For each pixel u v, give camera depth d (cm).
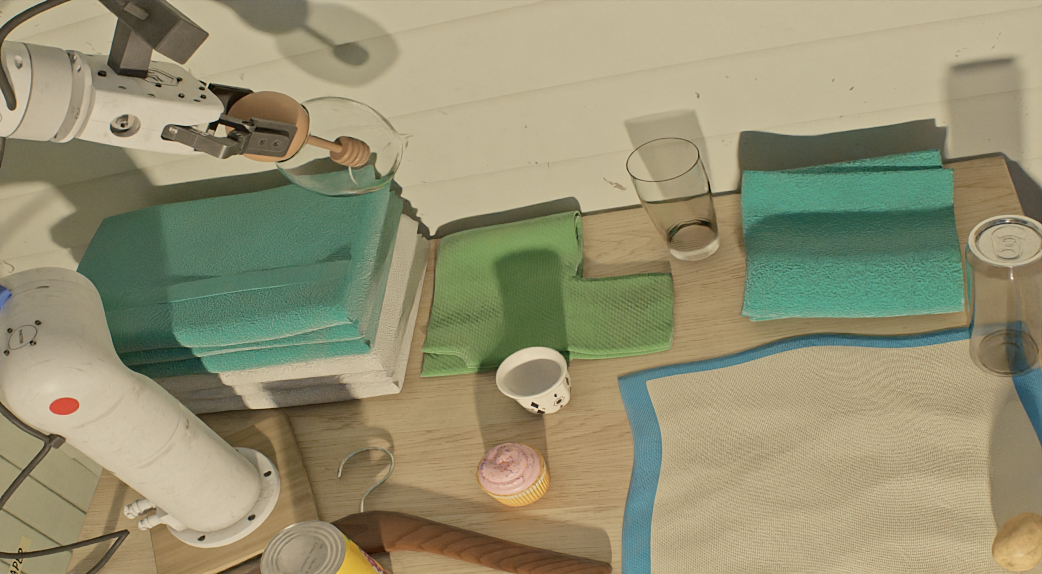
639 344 104.4
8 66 67.1
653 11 97.7
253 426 112.5
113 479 115.2
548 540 93.1
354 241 106.2
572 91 107.1
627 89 106.2
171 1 101.0
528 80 105.7
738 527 88.0
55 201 127.7
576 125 110.6
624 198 119.0
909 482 85.6
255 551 100.9
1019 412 86.5
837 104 104.6
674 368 101.7
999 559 75.8
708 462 93.4
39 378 82.0
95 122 71.5
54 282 90.2
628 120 109.3
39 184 124.4
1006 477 82.9
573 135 111.7
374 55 105.1
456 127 112.4
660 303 107.2
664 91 105.9
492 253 118.3
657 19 98.4
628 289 109.9
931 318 96.1
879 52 99.1
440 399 108.4
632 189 117.8
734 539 87.4
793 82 103.2
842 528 84.8
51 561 176.4
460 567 94.0
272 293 103.7
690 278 109.0
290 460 107.6
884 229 100.2
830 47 99.4
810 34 97.7
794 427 93.0
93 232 131.5
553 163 116.1
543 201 120.7
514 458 93.7
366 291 104.4
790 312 96.9
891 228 100.1
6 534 168.0
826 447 90.5
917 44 97.8
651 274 110.4
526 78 105.5
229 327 102.8
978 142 107.1
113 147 118.5
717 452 93.8
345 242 106.4
